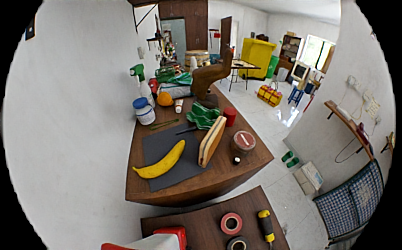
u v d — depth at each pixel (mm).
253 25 3329
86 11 84
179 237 153
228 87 2622
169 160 257
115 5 195
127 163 277
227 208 251
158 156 299
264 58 2496
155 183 239
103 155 181
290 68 2949
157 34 910
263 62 2589
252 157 291
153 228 204
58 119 80
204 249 166
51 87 63
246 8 2735
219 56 3825
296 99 2054
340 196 331
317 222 432
